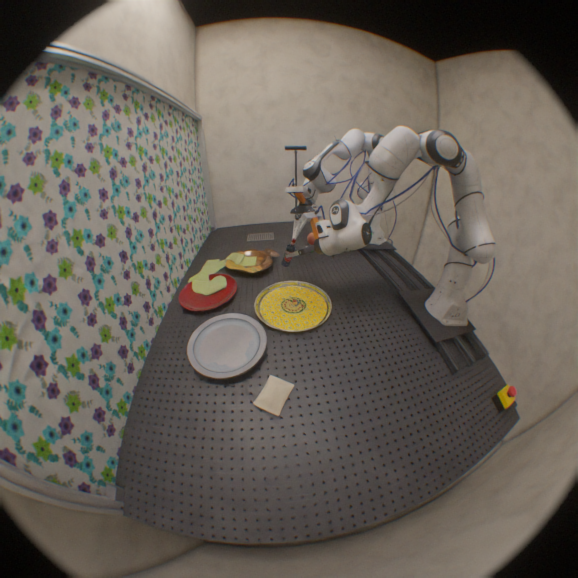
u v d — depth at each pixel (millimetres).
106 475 222
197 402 463
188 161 952
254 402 457
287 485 303
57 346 218
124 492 223
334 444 373
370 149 752
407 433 361
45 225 177
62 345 233
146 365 546
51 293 213
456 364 461
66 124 122
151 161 563
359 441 370
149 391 475
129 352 483
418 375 487
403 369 512
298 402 467
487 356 479
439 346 535
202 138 1071
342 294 812
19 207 95
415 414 396
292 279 910
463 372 457
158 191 665
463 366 474
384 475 291
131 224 510
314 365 554
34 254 160
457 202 388
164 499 243
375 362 545
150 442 354
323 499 271
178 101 578
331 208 588
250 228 1527
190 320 715
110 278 422
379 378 501
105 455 254
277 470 332
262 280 911
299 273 949
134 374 486
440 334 556
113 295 434
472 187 316
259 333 624
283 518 241
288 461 349
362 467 318
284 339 636
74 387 242
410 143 339
